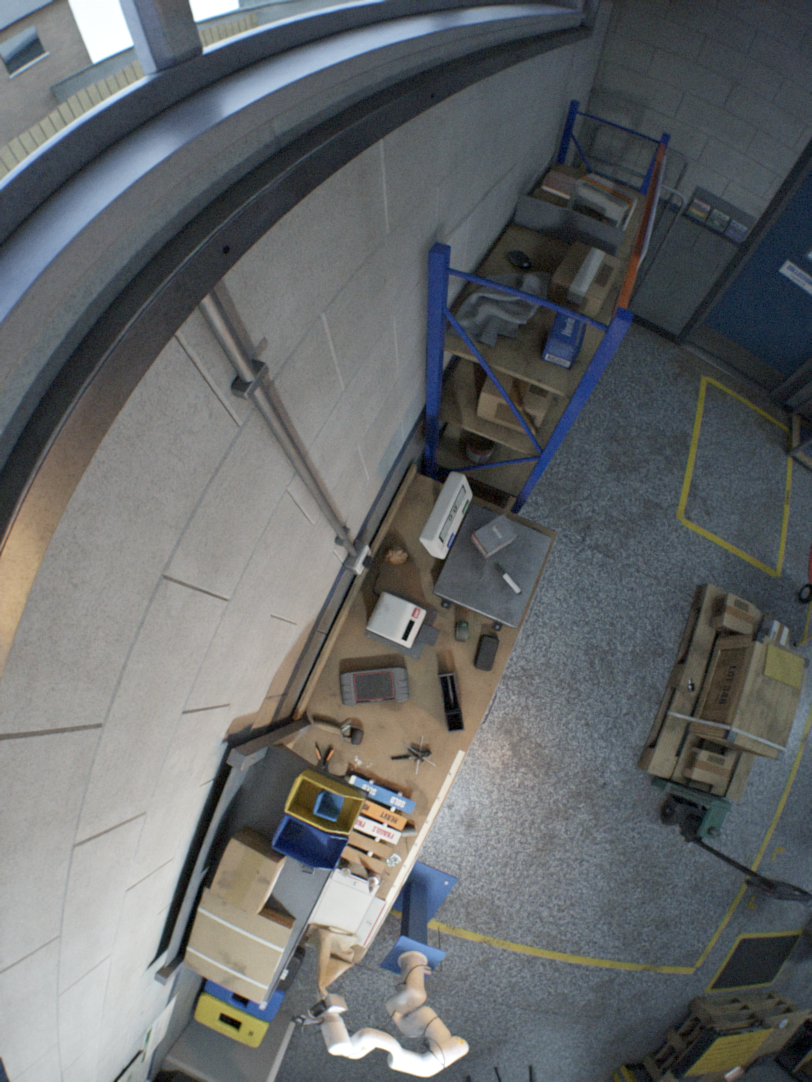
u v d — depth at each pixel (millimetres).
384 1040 846
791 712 1853
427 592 1598
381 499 1465
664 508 2632
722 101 955
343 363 736
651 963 2031
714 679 2198
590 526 2598
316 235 456
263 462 640
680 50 766
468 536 1583
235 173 278
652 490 2654
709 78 855
